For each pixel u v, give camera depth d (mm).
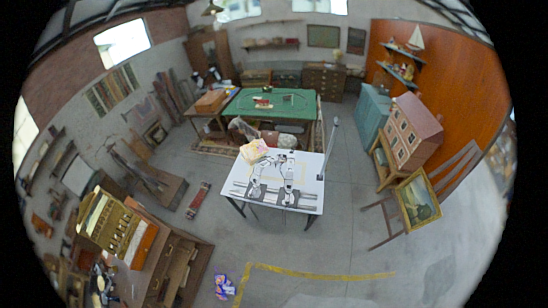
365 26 2099
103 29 894
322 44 2875
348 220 1495
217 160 2462
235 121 1622
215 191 2038
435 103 810
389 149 1446
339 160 2139
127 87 1994
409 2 960
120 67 1673
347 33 2430
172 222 1715
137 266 562
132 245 617
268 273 1224
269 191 1094
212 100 2106
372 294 778
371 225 1370
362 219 1456
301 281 1113
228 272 1253
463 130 434
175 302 787
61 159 750
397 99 1274
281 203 999
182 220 1737
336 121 693
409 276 715
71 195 904
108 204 596
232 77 4048
